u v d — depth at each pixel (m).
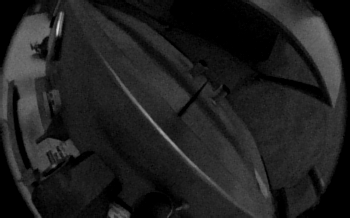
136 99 0.071
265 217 0.075
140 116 0.069
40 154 0.179
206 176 0.068
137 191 0.120
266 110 0.742
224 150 0.175
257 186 0.193
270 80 0.469
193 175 0.069
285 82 0.313
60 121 0.193
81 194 0.072
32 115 0.206
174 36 0.858
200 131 0.156
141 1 0.725
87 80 0.084
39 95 0.255
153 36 0.416
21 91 0.150
